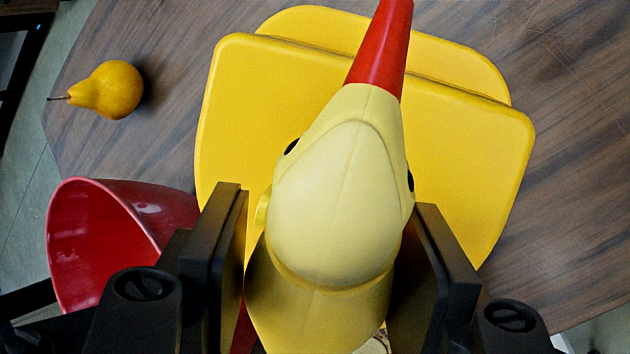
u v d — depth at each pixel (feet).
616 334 3.158
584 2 0.919
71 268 1.773
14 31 6.421
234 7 1.514
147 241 1.933
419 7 1.166
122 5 1.865
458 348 0.240
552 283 1.111
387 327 0.373
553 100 1.024
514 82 1.072
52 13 6.974
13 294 7.841
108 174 2.177
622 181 0.958
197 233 0.276
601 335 3.241
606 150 0.969
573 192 1.039
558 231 1.080
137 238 1.908
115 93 1.714
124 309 0.209
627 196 0.956
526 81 1.053
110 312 0.205
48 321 0.214
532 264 1.137
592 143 0.987
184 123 1.771
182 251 0.254
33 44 7.362
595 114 0.969
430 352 0.272
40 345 0.190
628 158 0.939
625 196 0.959
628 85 0.903
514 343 0.213
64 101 2.321
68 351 0.197
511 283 1.181
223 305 0.273
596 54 0.934
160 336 0.196
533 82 1.044
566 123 1.017
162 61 1.776
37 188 8.637
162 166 1.906
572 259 1.069
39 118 7.950
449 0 1.116
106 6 1.937
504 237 1.170
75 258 1.777
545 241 1.105
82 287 1.809
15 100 8.482
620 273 0.994
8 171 9.635
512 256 1.166
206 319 0.255
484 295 0.291
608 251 1.007
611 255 1.003
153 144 1.912
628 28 0.870
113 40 1.947
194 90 1.703
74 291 1.786
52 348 0.194
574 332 3.386
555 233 1.085
